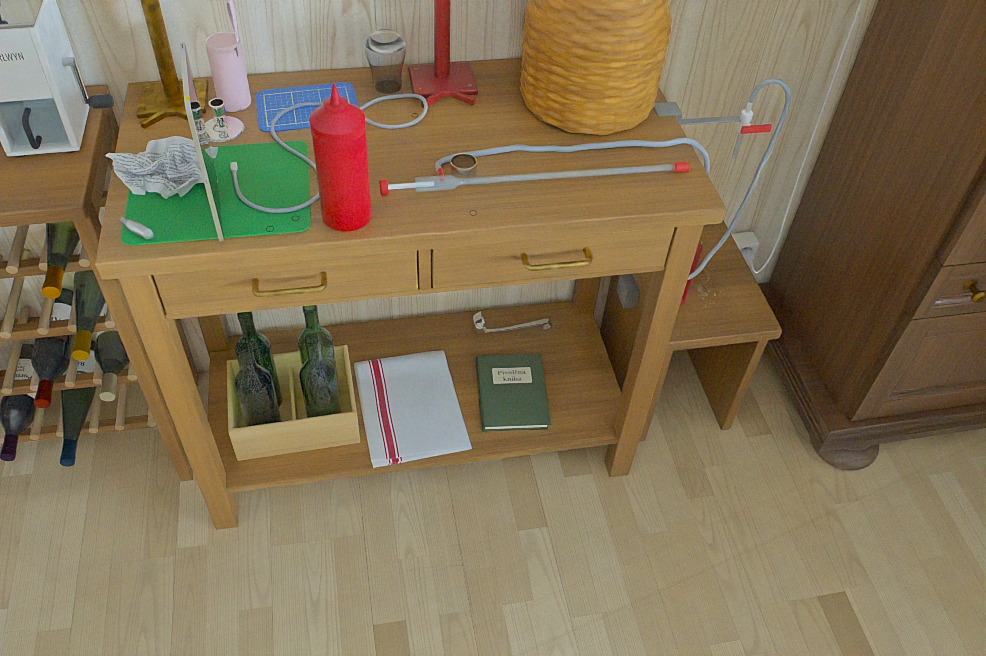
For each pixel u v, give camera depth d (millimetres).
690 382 2286
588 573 1910
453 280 1485
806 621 1854
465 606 1846
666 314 1655
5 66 1310
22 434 1940
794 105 1933
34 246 1842
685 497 2051
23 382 1828
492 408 1986
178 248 1307
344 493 2017
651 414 2070
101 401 1999
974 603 1896
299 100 1575
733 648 1808
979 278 1726
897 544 1988
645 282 1959
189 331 2119
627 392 1863
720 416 2179
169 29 1543
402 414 1984
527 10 1483
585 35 1403
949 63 1555
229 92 1516
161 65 1502
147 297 1384
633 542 1965
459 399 2025
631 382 1828
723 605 1872
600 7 1378
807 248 2126
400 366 2064
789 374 2175
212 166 1353
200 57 1594
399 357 2078
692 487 2070
